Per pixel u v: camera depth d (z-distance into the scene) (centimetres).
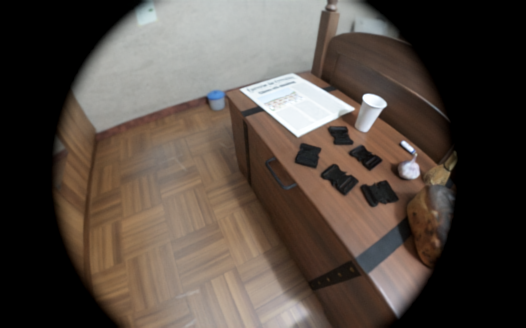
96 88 105.2
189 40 114.2
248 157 77.0
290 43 148.7
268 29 132.0
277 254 77.9
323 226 40.7
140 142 126.3
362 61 59.5
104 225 86.7
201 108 150.3
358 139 52.2
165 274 73.1
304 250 57.5
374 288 29.2
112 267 73.8
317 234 44.9
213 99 139.0
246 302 66.7
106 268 73.3
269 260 76.5
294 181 44.0
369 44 54.0
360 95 66.4
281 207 62.6
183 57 120.5
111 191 100.2
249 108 63.1
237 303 66.5
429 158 47.1
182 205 93.9
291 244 68.0
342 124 56.6
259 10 118.6
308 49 160.6
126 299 65.9
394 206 38.3
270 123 57.5
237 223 87.2
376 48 52.5
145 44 103.1
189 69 128.5
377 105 50.3
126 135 132.3
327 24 63.5
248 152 74.0
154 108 136.6
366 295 33.4
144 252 78.8
